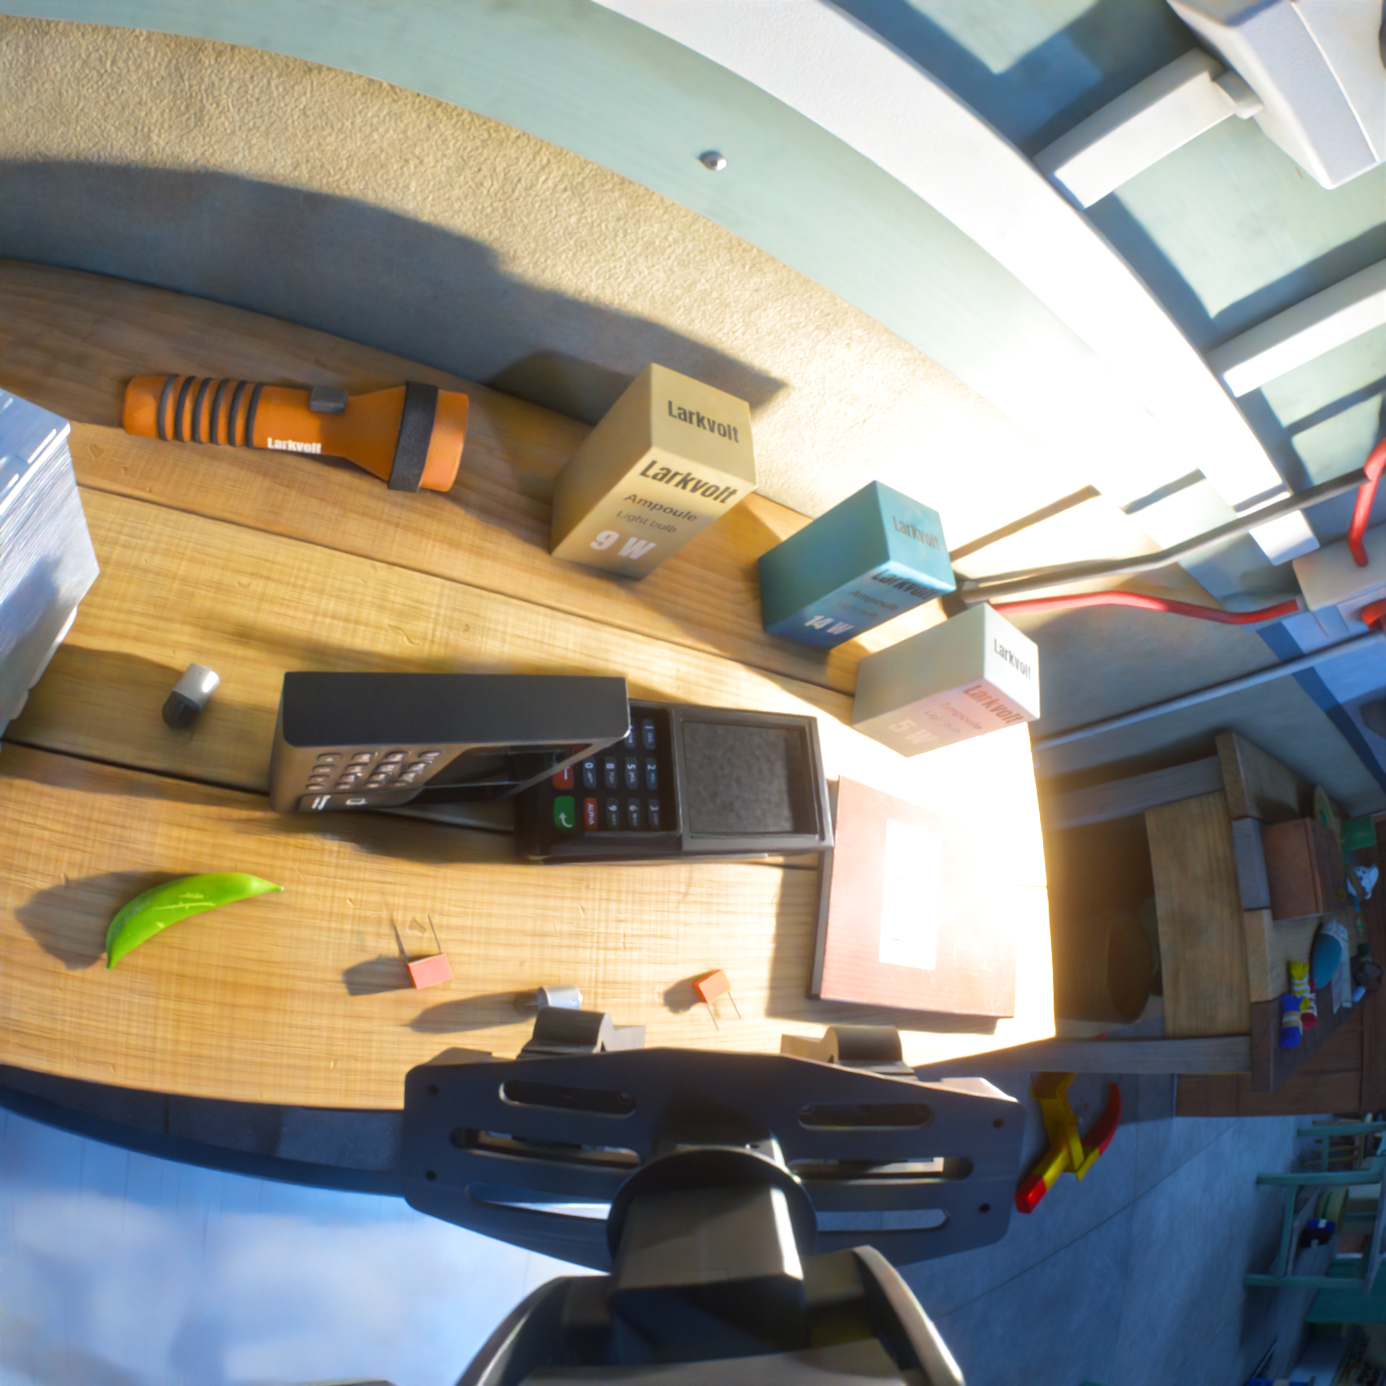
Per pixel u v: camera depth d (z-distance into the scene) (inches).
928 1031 18.00
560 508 15.74
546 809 13.05
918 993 17.43
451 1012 11.74
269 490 12.51
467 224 11.94
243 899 10.37
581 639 15.66
